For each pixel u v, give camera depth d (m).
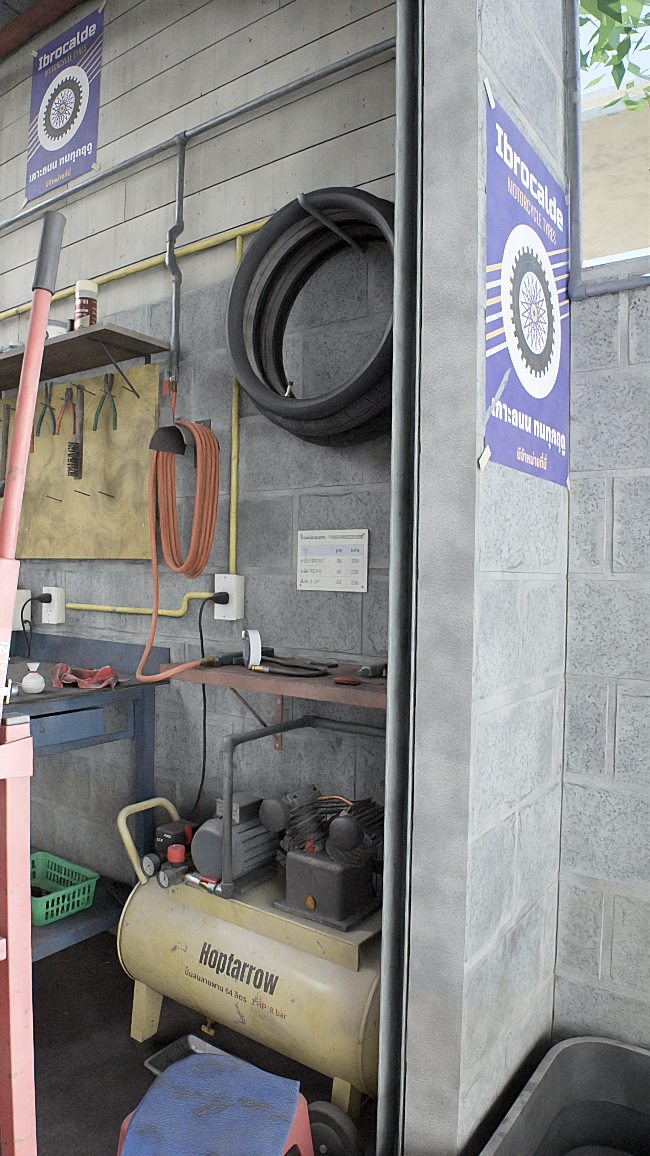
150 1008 1.735
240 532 1.990
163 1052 1.676
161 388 2.178
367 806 1.516
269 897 1.602
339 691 1.410
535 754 1.347
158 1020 1.756
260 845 1.661
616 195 10.128
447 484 1.141
